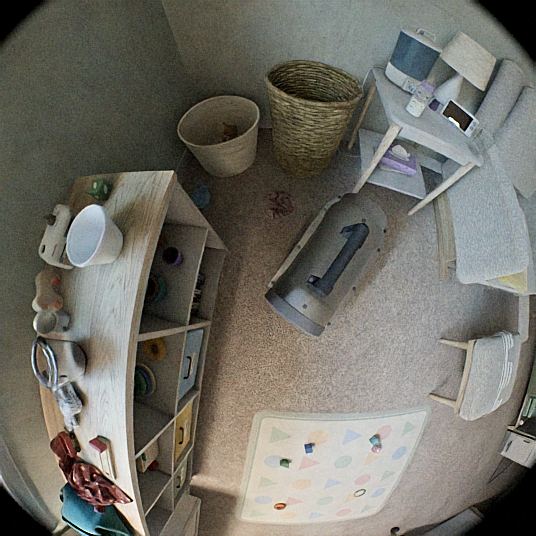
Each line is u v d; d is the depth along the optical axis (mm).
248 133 793
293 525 577
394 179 817
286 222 995
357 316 881
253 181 1055
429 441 659
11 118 135
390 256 928
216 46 598
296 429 775
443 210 833
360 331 866
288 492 670
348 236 570
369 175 770
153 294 557
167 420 496
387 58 482
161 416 507
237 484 707
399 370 804
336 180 1031
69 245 283
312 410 800
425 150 915
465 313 820
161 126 758
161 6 320
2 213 204
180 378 622
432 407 722
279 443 761
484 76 190
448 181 600
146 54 451
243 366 867
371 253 624
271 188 1039
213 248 920
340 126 665
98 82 341
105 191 363
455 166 640
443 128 429
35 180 283
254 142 917
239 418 811
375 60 519
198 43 574
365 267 682
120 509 195
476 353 503
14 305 260
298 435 766
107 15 176
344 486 649
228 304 930
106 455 242
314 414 791
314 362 852
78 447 246
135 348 340
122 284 334
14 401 184
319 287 504
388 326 858
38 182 295
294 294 608
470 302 829
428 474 569
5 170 181
